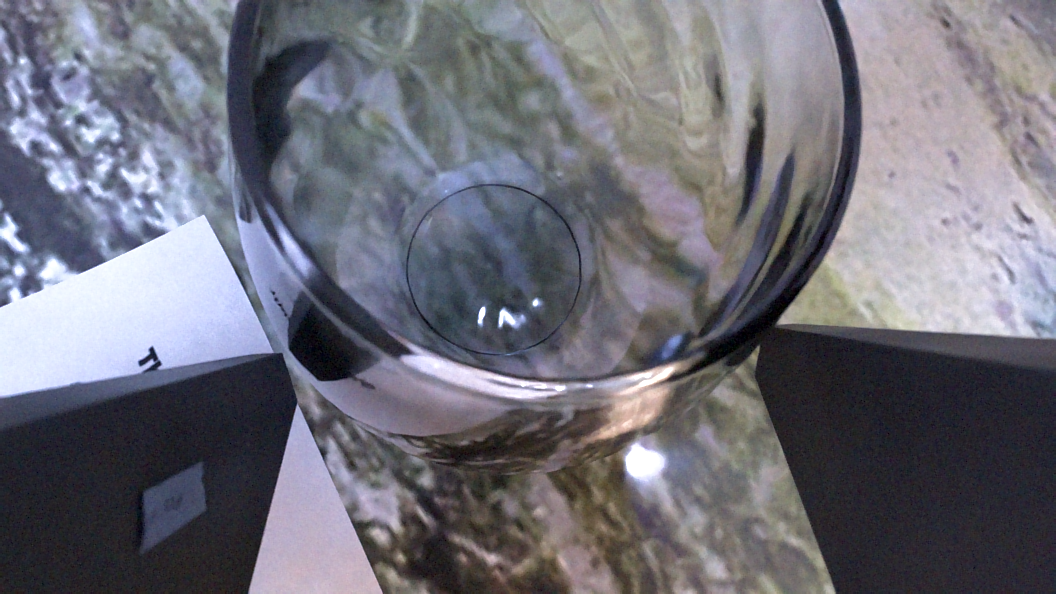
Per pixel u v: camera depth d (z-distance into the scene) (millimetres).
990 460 66
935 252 203
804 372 109
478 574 177
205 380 95
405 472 179
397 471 179
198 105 188
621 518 183
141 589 77
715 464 187
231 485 101
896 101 210
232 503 101
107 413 73
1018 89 214
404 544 176
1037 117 214
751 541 185
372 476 178
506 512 180
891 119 209
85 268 179
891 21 214
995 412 65
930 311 200
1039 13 219
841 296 198
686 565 182
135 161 184
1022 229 207
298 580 172
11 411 68
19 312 174
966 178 208
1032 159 211
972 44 215
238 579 102
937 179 207
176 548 85
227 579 98
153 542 79
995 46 216
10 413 67
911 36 214
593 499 183
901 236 203
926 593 78
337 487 177
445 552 177
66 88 186
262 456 114
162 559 82
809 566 185
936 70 213
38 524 62
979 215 206
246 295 177
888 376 84
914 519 80
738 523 185
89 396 77
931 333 94
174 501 84
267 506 115
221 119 189
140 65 189
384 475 178
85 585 68
